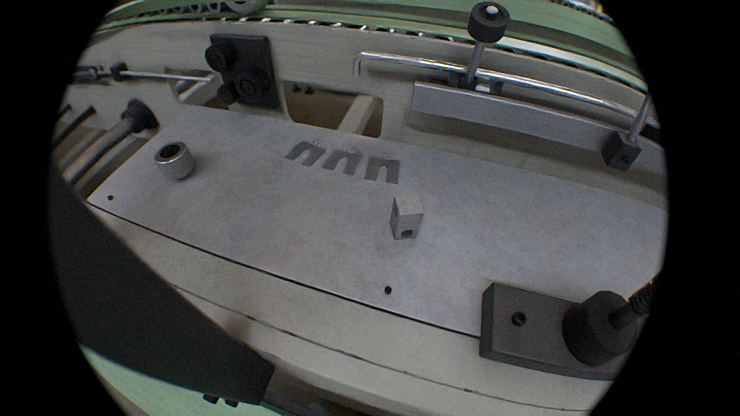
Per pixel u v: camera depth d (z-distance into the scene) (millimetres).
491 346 226
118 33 498
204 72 822
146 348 130
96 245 96
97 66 576
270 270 304
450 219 354
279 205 366
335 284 295
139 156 434
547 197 382
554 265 310
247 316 271
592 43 588
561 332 231
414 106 379
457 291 290
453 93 349
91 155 548
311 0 738
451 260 315
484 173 413
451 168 419
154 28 470
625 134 300
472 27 266
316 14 422
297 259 314
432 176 407
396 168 414
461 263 313
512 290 259
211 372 196
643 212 364
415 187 391
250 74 439
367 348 253
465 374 237
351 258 316
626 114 306
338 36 398
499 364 241
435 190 388
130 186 388
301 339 257
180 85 752
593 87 331
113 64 571
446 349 252
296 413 329
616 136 303
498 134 433
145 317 127
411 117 461
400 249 324
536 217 358
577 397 215
